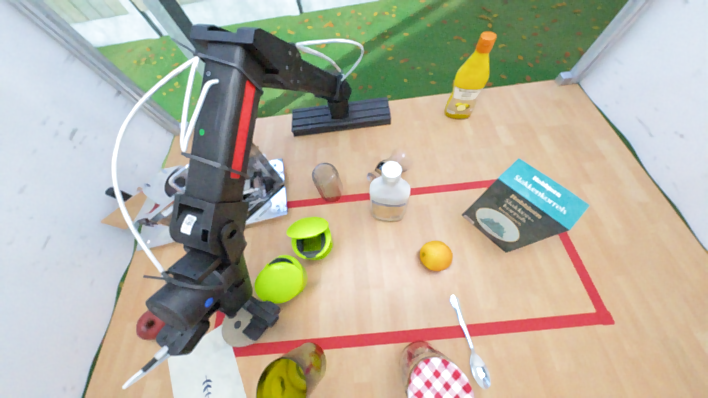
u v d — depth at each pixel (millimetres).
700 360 389
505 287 466
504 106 676
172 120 707
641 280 450
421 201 566
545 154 593
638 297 438
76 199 478
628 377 388
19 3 409
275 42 276
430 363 303
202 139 261
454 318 450
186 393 433
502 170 584
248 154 295
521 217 390
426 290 477
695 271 448
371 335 450
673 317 419
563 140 607
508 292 462
